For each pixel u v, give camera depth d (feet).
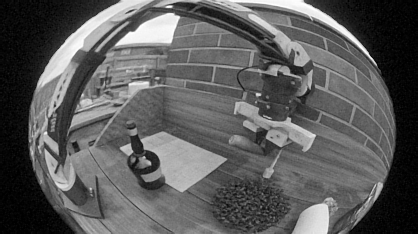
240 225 0.591
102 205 0.598
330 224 0.444
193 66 1.582
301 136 0.718
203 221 0.692
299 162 1.144
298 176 1.135
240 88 1.422
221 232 0.613
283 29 0.845
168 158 1.220
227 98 1.304
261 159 1.351
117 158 1.113
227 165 1.245
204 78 1.576
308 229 0.376
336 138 0.876
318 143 0.992
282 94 0.739
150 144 1.381
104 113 2.053
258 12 0.815
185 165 1.164
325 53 0.744
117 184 0.840
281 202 0.777
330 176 0.977
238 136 0.899
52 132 0.264
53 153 0.283
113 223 0.488
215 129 1.505
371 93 0.509
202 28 1.275
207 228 0.639
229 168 1.209
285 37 0.489
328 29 0.394
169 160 1.197
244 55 1.230
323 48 0.721
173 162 1.180
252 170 1.204
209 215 0.743
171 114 1.768
